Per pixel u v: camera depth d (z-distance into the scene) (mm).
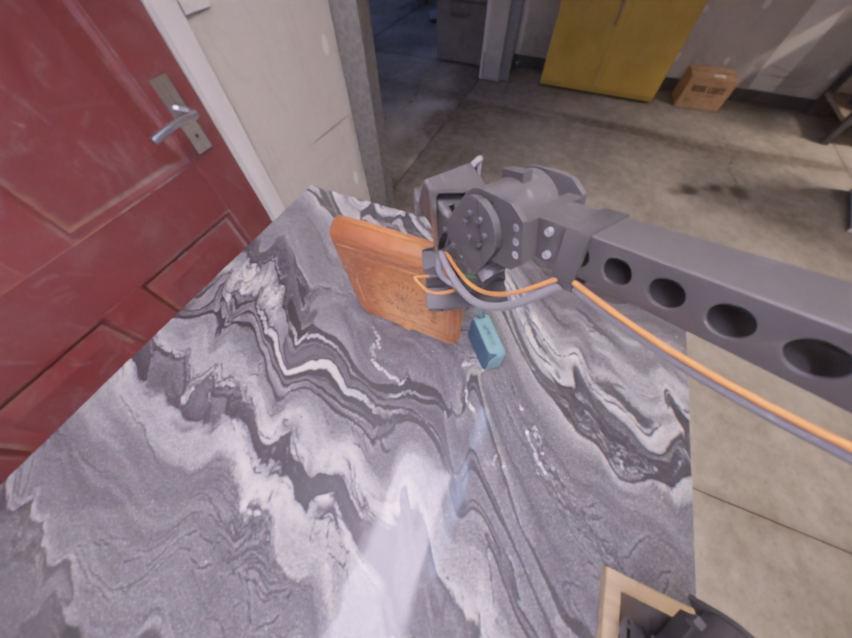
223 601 432
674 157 2332
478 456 534
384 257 476
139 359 634
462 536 472
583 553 461
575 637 412
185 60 618
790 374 118
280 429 558
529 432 555
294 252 799
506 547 465
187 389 599
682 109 2748
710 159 2317
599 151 2379
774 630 936
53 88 483
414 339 659
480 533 474
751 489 1140
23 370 559
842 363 120
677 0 2238
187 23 598
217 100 696
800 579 1001
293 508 492
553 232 192
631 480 513
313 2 852
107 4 503
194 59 629
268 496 501
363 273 545
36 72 463
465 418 569
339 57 1010
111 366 695
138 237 656
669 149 2393
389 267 493
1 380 537
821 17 2300
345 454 536
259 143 845
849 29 2294
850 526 1078
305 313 695
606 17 2448
